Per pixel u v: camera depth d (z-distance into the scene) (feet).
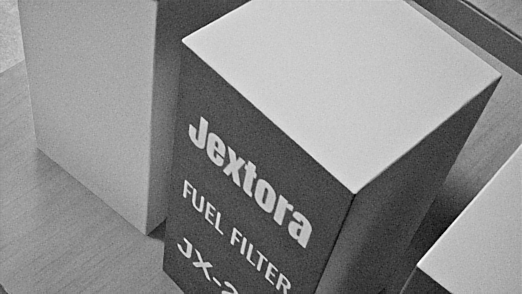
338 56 0.843
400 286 1.254
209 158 0.912
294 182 0.805
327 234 0.810
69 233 1.222
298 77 0.816
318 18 0.874
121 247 1.221
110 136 1.116
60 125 1.200
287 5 0.879
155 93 0.979
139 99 1.004
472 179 1.407
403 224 1.011
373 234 0.916
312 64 0.830
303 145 0.764
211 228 1.004
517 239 0.735
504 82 1.568
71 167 1.266
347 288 1.020
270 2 0.878
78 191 1.270
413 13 0.903
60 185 1.271
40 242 1.205
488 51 1.728
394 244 1.058
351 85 0.821
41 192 1.258
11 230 1.210
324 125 0.783
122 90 1.018
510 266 0.715
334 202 0.771
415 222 1.065
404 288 0.735
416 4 1.669
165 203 1.223
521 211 0.755
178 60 0.977
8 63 5.434
